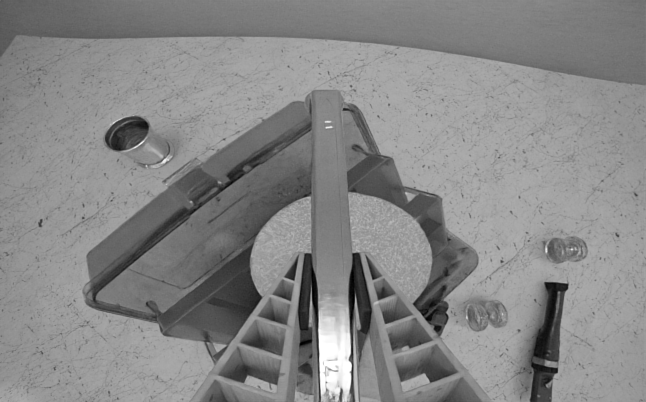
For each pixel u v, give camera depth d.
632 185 0.540
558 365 0.407
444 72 0.614
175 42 0.641
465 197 0.528
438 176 0.540
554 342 0.417
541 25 0.613
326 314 0.082
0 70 0.621
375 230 0.271
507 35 0.662
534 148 0.561
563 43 0.656
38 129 0.570
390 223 0.274
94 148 0.554
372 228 0.271
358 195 0.275
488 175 0.542
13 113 0.583
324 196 0.103
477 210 0.521
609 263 0.491
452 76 0.611
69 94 0.598
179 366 0.436
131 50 0.636
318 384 0.071
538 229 0.511
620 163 0.555
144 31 0.746
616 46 0.644
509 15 0.599
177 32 0.752
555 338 0.419
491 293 0.478
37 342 0.441
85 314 0.458
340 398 0.069
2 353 0.435
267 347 0.068
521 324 0.460
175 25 0.723
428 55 0.629
